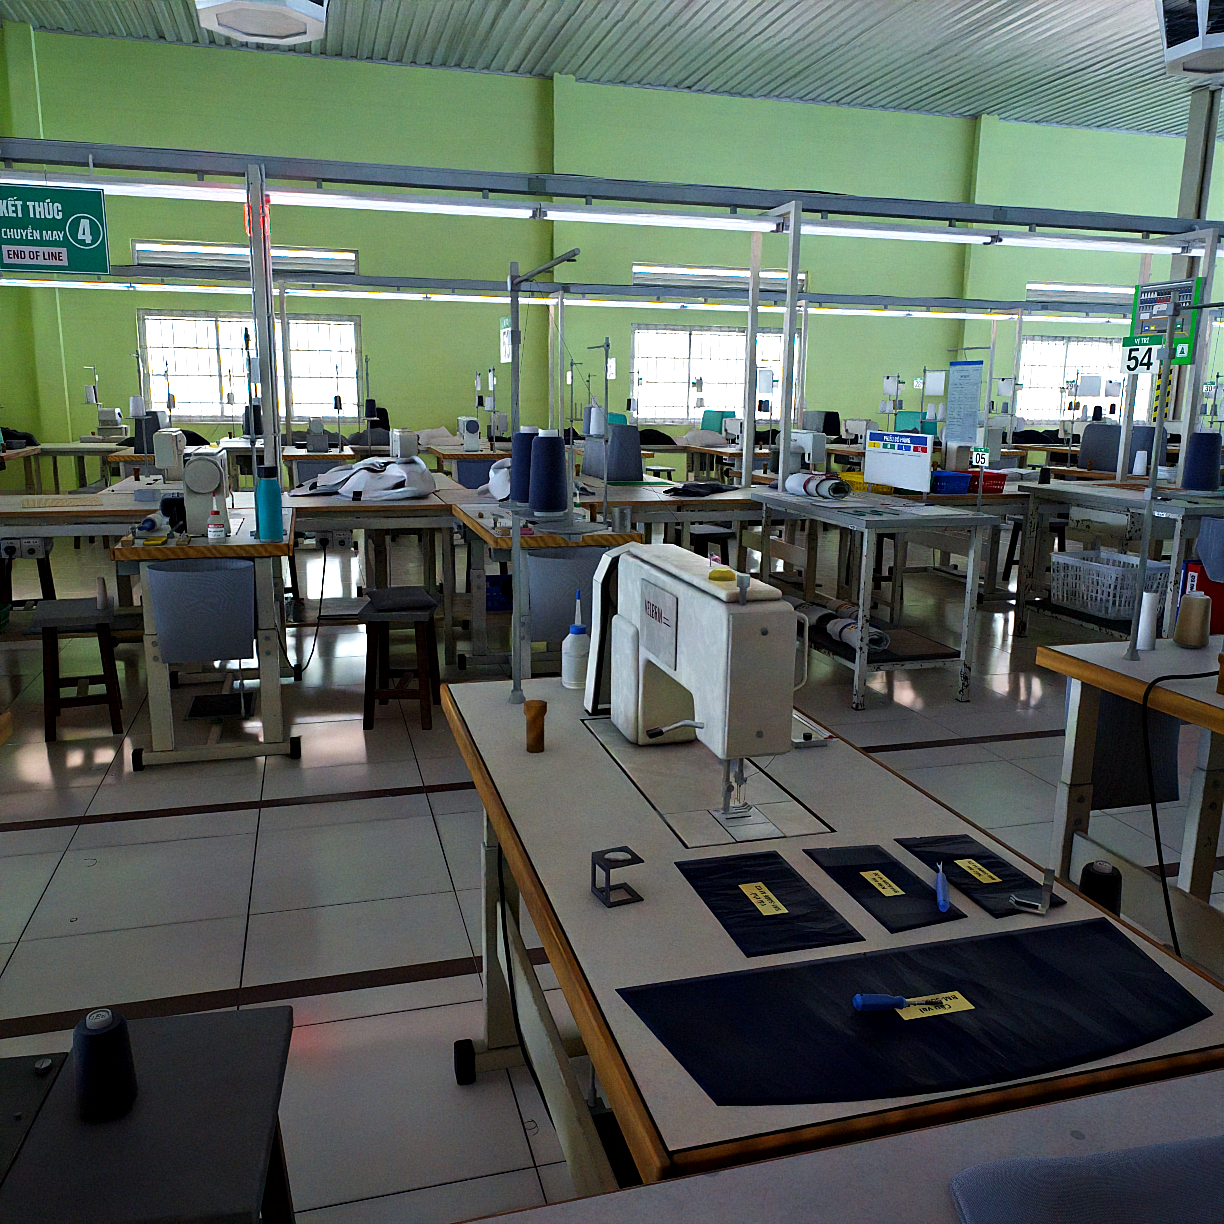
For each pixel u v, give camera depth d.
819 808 1.288
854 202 5.201
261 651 3.491
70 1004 2.155
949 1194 0.669
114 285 8.661
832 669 4.841
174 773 3.446
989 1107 0.759
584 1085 1.922
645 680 1.479
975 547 4.214
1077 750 2.154
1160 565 5.132
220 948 2.375
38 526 4.234
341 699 4.285
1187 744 3.852
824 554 8.304
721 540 6.187
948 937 0.986
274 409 4.487
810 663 4.944
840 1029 0.838
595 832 1.211
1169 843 2.995
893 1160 0.698
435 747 3.725
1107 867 1.557
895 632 4.707
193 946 2.383
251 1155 1.112
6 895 2.610
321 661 4.877
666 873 1.110
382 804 3.208
